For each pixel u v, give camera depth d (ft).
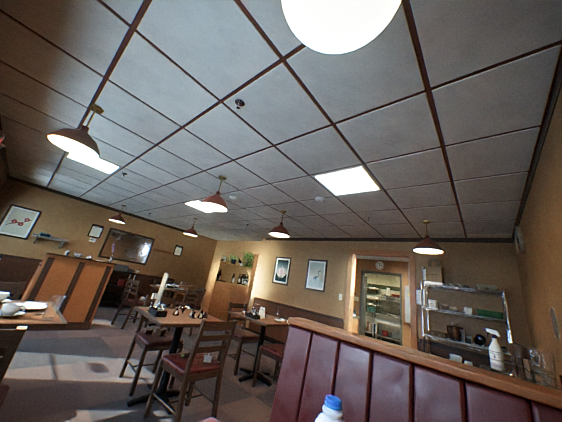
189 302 14.671
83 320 12.180
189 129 6.845
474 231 10.567
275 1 3.369
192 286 23.344
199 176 10.118
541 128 4.653
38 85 6.138
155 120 6.717
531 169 5.799
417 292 12.102
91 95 6.146
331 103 4.975
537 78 3.744
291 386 3.499
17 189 16.198
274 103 5.271
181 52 4.439
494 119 4.633
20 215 16.168
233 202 12.785
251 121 6.008
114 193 15.492
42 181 15.831
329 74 4.329
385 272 20.948
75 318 11.951
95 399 6.606
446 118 4.818
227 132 6.653
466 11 3.091
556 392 2.155
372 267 21.885
